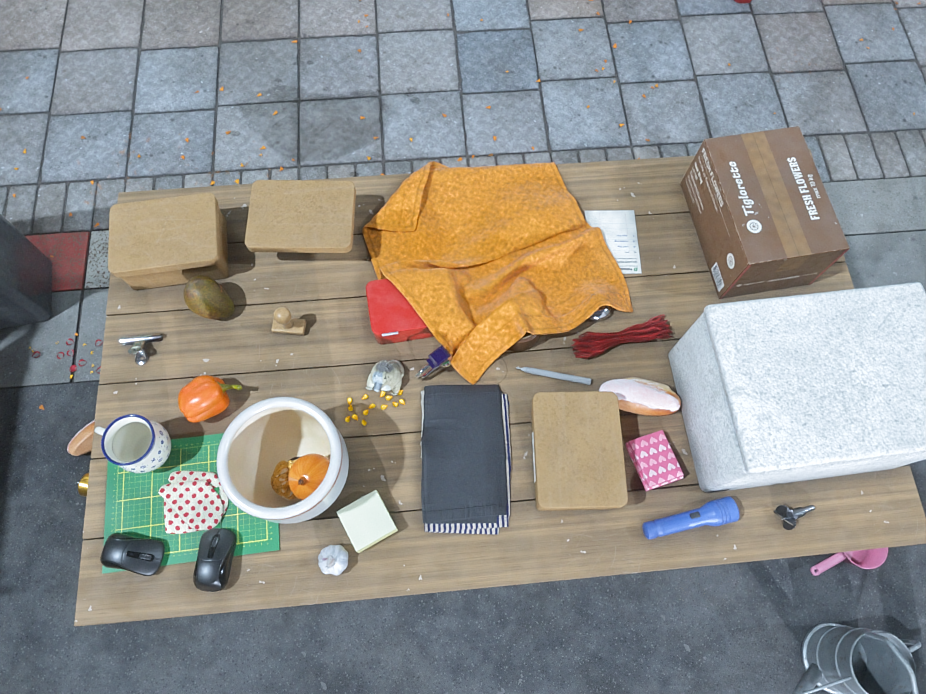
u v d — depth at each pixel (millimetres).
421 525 1163
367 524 1126
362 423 1219
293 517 1020
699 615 1853
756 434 1007
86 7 2557
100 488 1171
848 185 2356
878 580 1897
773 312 1077
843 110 2474
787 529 1166
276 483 1139
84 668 1769
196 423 1215
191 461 1188
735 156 1267
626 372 1269
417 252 1337
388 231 1357
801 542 1168
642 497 1189
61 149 2331
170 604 1108
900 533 1178
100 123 2372
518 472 1199
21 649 1781
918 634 1849
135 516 1153
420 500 1178
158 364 1252
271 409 1088
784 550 1163
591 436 1133
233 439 1063
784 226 1217
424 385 1251
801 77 2523
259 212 1266
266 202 1274
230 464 1065
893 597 1882
